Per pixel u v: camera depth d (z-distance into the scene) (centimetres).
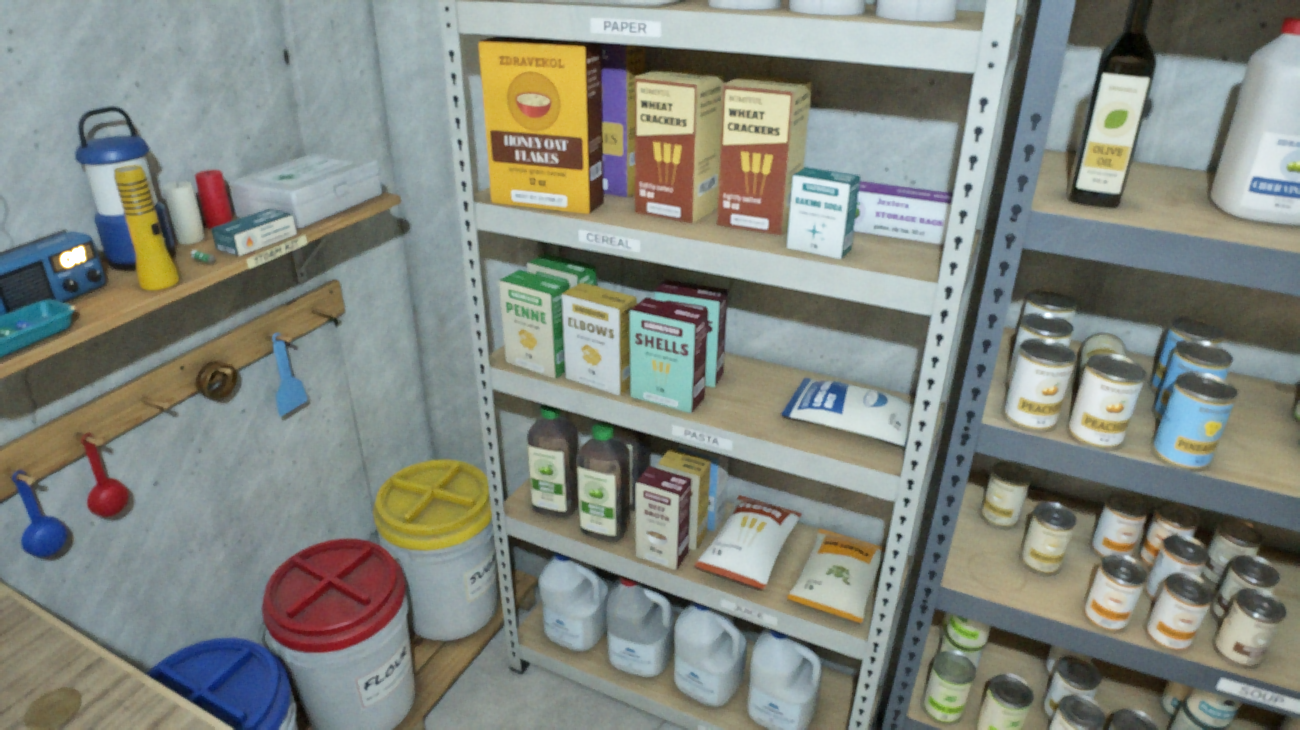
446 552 193.9
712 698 187.5
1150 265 97.7
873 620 150.1
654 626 193.6
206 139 148.1
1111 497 136.3
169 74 138.6
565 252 182.0
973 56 102.9
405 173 193.2
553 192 144.7
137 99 134.5
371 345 201.2
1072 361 109.6
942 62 104.9
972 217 111.5
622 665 196.9
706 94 132.4
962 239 113.3
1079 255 101.0
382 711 181.0
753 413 152.0
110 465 144.5
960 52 103.4
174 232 140.0
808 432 146.5
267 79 157.1
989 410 119.5
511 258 189.8
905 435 141.0
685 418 150.5
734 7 119.8
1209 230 95.6
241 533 176.0
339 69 172.8
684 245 134.3
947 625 152.1
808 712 179.8
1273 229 96.4
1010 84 124.1
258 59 154.2
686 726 189.7
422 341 215.8
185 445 158.4
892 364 158.2
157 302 121.0
